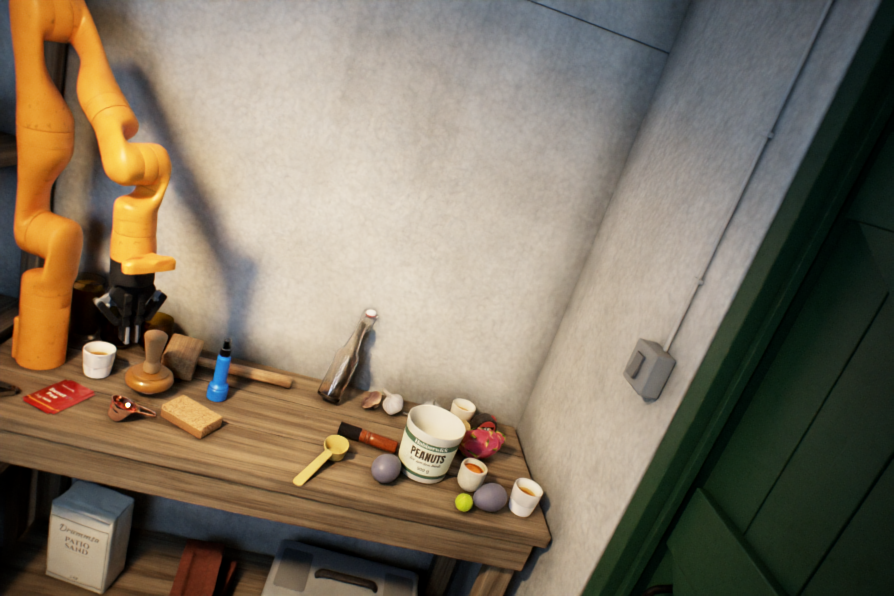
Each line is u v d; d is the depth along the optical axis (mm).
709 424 895
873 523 643
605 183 1407
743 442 874
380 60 1281
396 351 1530
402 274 1457
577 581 1085
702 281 951
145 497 1645
